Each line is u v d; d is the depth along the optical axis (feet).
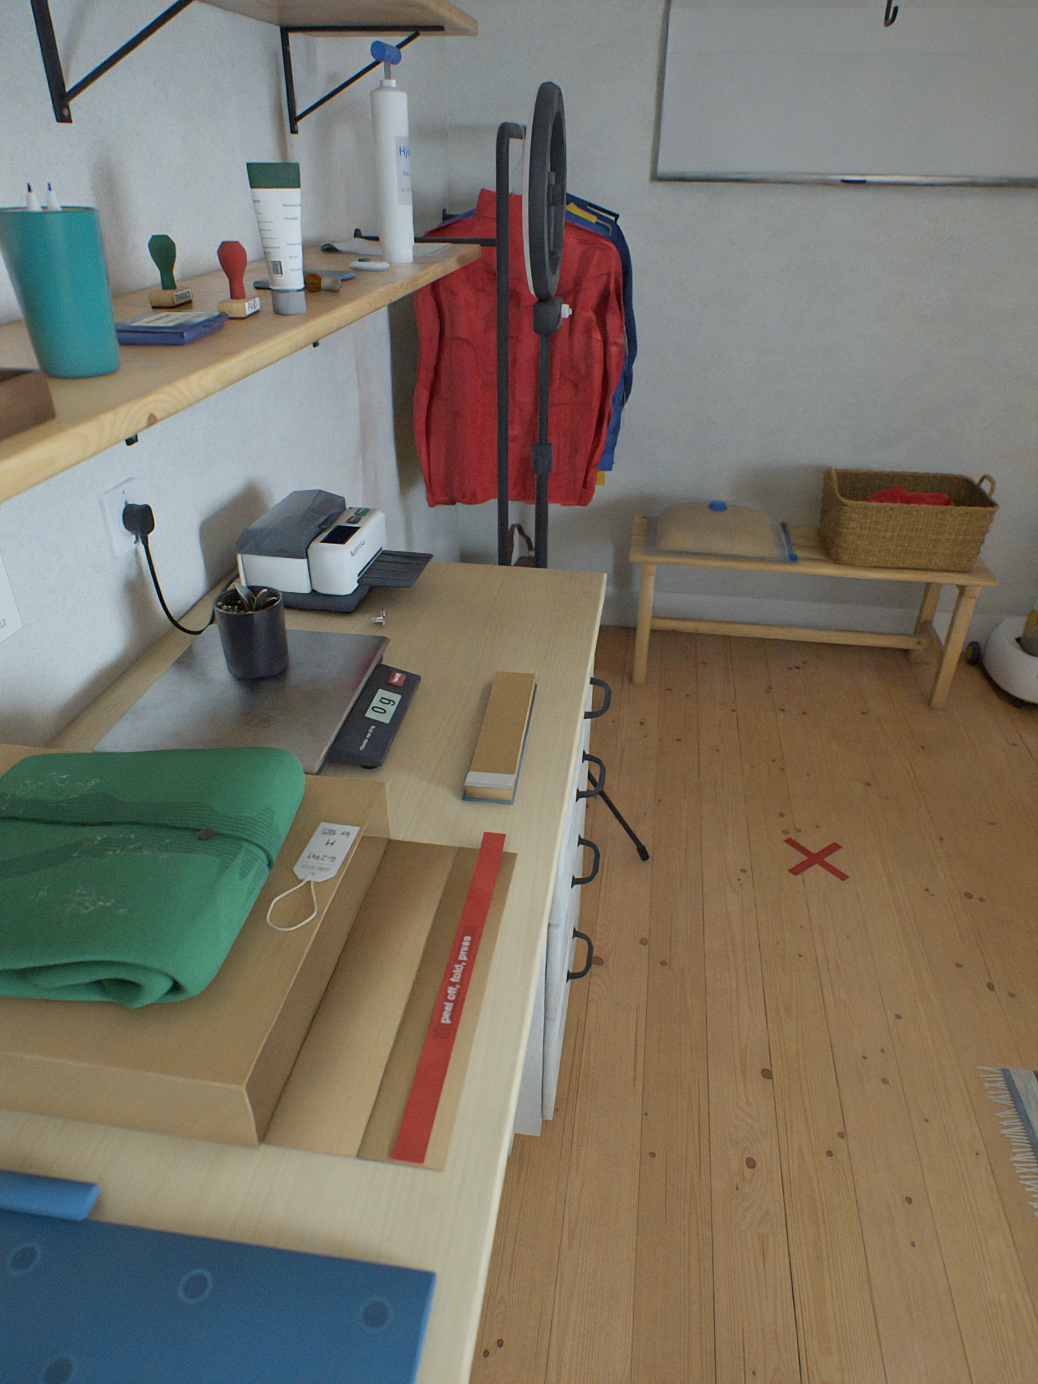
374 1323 1.675
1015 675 9.025
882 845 7.318
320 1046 2.227
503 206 5.941
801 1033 5.743
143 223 3.703
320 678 3.532
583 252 6.424
